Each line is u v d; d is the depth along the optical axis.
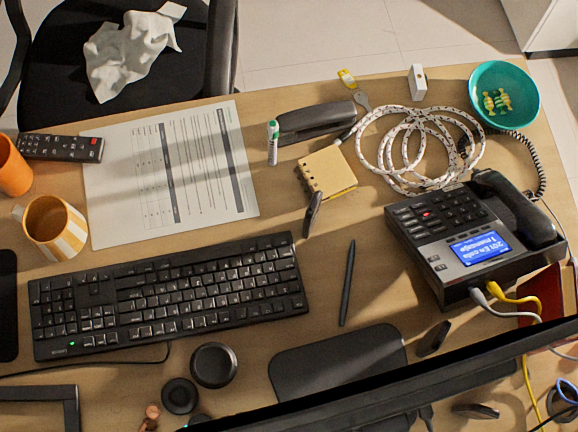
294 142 1.056
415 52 1.991
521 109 1.083
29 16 2.015
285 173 1.045
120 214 1.015
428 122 1.082
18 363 0.932
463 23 2.037
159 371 0.937
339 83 1.102
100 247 0.996
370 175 1.048
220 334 0.958
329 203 1.030
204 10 1.457
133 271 0.968
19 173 0.967
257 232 1.012
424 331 0.966
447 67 1.120
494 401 0.931
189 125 1.068
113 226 1.008
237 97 1.089
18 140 1.035
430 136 1.074
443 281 0.831
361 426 0.680
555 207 1.038
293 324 0.966
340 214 1.025
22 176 0.981
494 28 2.036
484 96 1.095
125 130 1.063
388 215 0.982
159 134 1.062
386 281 0.991
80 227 0.974
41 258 0.988
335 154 1.034
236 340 0.956
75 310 0.949
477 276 0.830
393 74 1.112
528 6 1.809
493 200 0.963
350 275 0.983
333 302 0.978
